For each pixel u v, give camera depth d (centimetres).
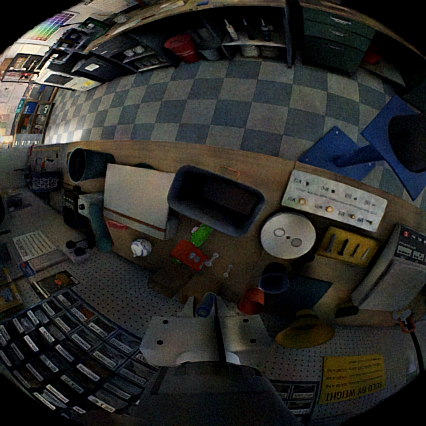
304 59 75.0
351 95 81.1
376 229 36.8
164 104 140.5
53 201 105.9
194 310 20.3
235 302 60.1
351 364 22.8
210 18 43.8
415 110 50.6
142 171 50.4
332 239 41.4
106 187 58.1
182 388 5.1
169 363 11.1
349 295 43.5
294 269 46.0
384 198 34.0
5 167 101.4
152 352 10.8
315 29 29.6
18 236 57.6
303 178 39.3
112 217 60.6
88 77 129.2
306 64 84.0
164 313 49.3
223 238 54.8
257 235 50.8
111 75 136.0
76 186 72.9
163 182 48.7
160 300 55.2
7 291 20.8
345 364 24.0
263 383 5.9
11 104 123.9
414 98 36.9
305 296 48.9
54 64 67.2
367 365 18.6
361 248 39.3
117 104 159.6
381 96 66.7
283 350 37.0
